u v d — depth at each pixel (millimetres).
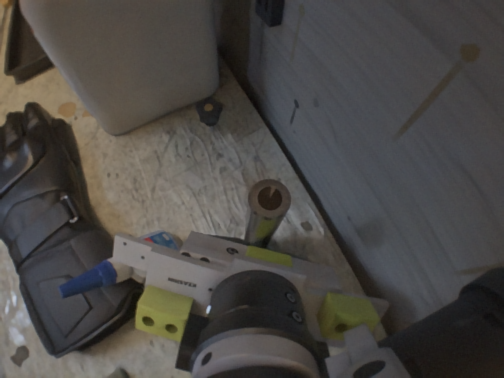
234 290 137
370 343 64
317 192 299
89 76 212
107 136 305
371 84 154
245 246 193
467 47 87
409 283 198
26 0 135
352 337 72
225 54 379
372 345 63
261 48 266
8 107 321
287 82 252
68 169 255
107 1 164
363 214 228
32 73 337
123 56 214
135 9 181
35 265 203
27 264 207
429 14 97
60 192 238
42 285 192
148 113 293
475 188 113
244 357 94
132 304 238
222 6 306
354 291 251
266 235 153
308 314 161
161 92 276
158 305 144
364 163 197
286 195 125
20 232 217
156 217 272
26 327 222
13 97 328
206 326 124
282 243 267
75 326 185
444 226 143
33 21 148
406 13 107
